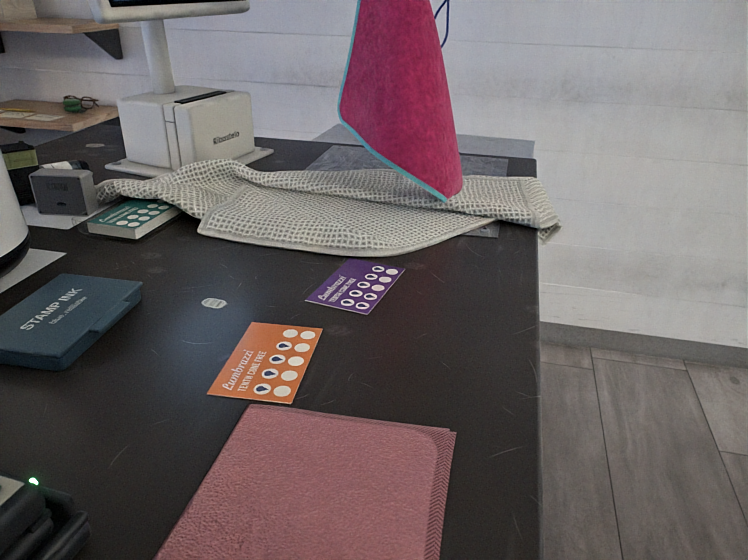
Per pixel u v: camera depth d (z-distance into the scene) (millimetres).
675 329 1960
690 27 1570
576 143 1769
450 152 616
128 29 1933
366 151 861
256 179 698
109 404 356
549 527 1389
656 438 1663
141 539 272
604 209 1837
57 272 508
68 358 387
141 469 310
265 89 1916
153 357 400
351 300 472
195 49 1911
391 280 503
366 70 605
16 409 351
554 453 1604
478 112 1794
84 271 511
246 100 790
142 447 325
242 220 582
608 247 1888
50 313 419
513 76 1726
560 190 1842
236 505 287
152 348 409
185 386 373
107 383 374
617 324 2000
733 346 1941
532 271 525
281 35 1827
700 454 1610
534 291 492
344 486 299
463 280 508
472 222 614
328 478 304
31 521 244
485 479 308
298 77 1874
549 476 1530
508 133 1801
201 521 279
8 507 234
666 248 1847
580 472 1544
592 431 1684
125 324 436
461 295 484
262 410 349
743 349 1937
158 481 303
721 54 1581
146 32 738
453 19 1695
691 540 1363
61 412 349
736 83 1603
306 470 308
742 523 1408
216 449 324
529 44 1678
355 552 265
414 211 640
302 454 318
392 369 392
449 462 317
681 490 1496
